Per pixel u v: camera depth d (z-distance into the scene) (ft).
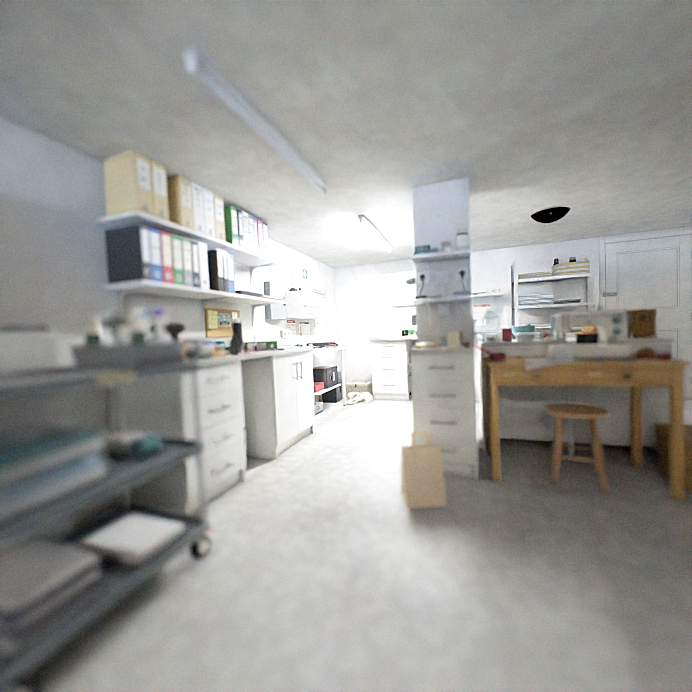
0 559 3.630
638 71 4.737
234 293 8.620
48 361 4.581
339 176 7.506
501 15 3.792
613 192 9.134
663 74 4.816
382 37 4.009
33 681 2.970
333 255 15.042
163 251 6.572
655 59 4.532
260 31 3.860
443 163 7.123
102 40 3.886
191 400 5.996
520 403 8.437
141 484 6.245
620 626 3.503
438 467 6.157
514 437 8.503
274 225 10.626
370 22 3.808
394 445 9.357
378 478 7.295
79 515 5.933
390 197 8.808
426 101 5.166
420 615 3.746
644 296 13.493
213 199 8.009
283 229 11.064
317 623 3.701
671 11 3.835
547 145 6.589
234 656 3.359
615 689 2.905
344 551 4.903
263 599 4.072
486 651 3.297
